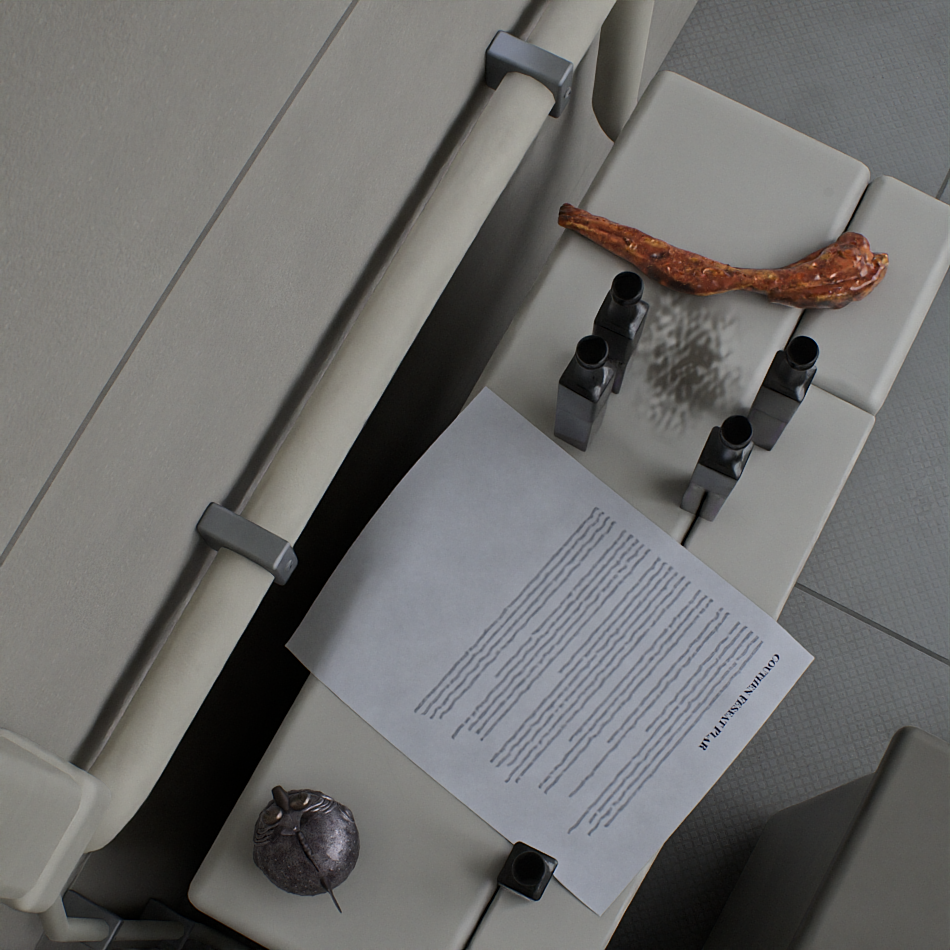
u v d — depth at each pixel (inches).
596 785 41.54
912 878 41.86
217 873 41.09
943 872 41.88
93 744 40.39
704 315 44.68
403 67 36.86
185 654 38.97
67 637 34.57
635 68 52.83
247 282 34.30
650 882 62.38
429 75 39.09
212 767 55.43
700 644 42.41
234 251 32.61
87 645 36.13
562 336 44.57
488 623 42.61
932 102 70.51
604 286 44.92
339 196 37.29
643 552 43.04
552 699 42.10
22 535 29.42
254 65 28.69
